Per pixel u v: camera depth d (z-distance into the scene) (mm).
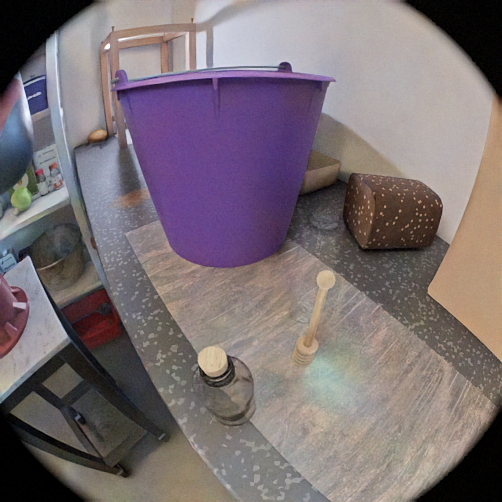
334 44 395
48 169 785
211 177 236
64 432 769
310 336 209
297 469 155
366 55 358
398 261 347
